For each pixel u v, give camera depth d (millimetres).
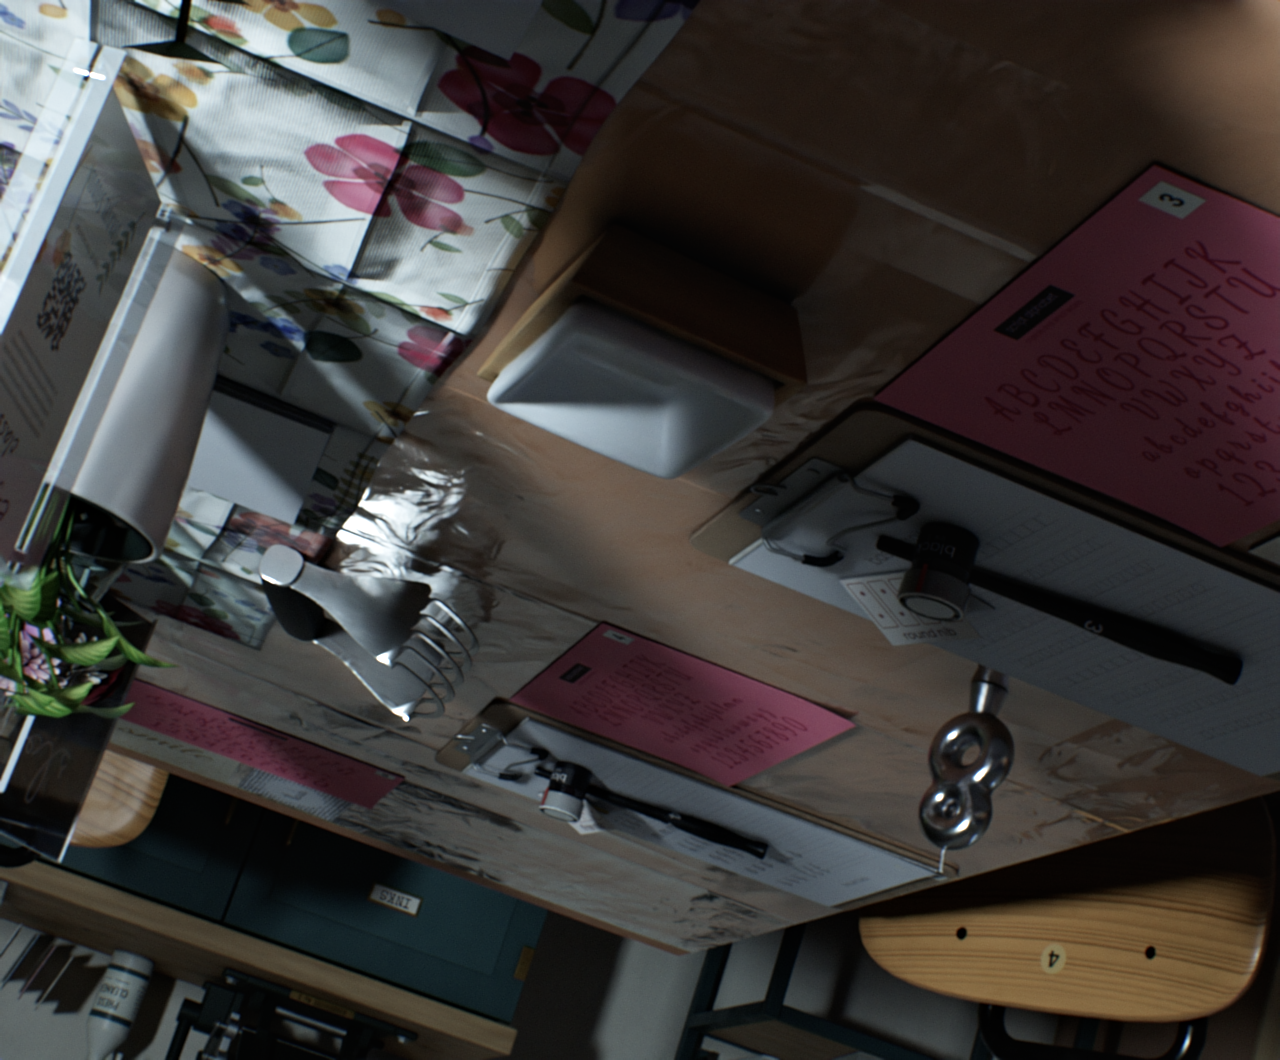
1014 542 1064
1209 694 1170
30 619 1010
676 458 981
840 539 1126
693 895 2036
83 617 1057
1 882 3434
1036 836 1530
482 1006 3559
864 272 880
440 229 952
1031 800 1457
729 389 893
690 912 2109
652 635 1379
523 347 944
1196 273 805
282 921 3512
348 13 816
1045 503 1013
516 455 1171
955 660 1257
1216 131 725
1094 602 1102
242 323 1115
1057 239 815
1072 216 798
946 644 1219
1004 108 749
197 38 866
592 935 4193
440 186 917
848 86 765
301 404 1192
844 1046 3848
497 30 783
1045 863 1895
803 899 1918
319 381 1154
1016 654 1201
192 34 864
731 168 838
